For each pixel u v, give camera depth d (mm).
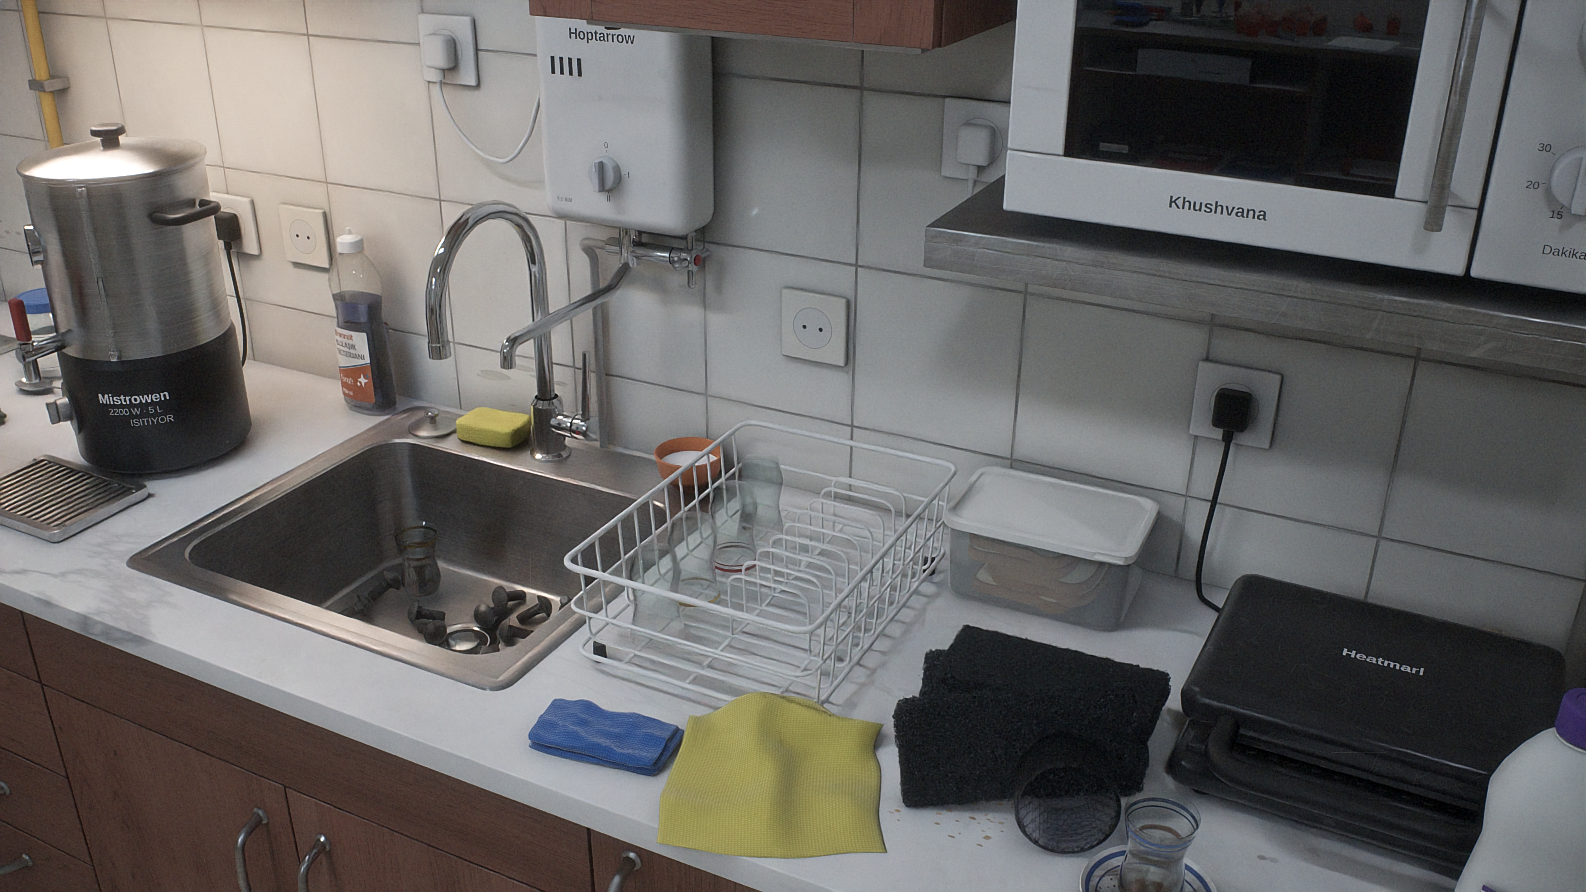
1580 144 867
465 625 1735
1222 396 1394
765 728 1237
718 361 1698
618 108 1522
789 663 1372
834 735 1240
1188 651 1397
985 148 1406
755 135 1555
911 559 1414
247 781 1486
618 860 1252
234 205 1964
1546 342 902
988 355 1531
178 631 1407
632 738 1236
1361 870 1107
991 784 1163
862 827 1145
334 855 1464
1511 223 904
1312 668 1160
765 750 1214
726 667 1364
